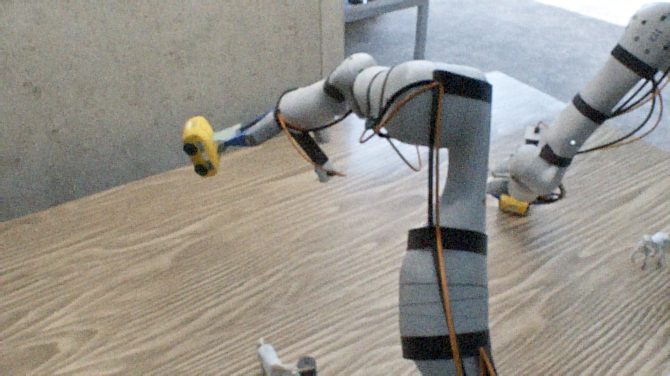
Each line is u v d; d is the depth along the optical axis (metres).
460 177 0.593
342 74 0.886
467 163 0.591
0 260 1.324
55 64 1.466
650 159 1.685
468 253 0.556
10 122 1.478
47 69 1.462
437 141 0.559
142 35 1.548
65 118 1.549
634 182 1.587
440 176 1.610
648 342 1.131
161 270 1.298
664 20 0.880
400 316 0.576
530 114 1.913
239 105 1.824
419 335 0.550
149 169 1.766
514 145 1.749
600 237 1.394
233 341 1.133
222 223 1.437
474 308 0.549
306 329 1.158
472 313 0.547
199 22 1.616
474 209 0.571
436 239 0.554
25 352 1.110
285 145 1.747
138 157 1.725
